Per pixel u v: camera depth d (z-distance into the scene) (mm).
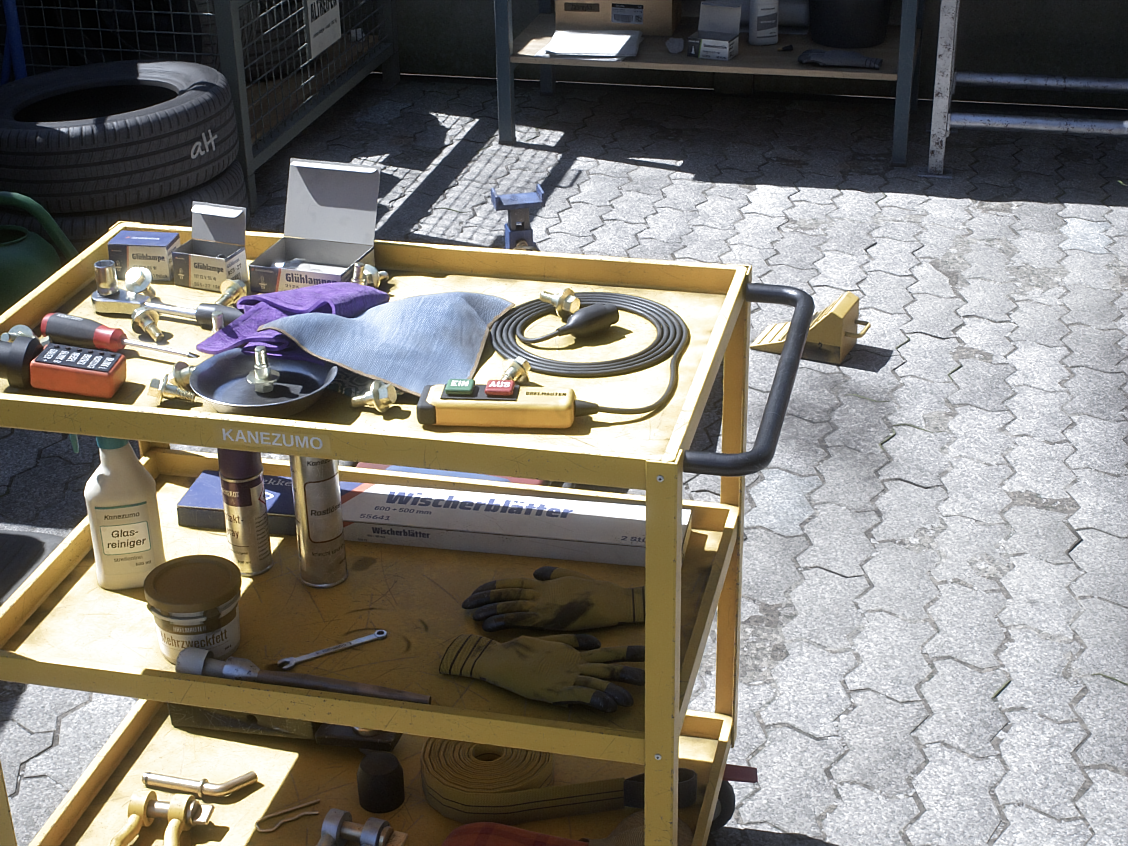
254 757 2343
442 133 5163
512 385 1775
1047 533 3082
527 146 5045
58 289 2075
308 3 4829
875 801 2447
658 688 1755
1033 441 3386
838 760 2532
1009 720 2608
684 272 2078
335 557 2104
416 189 4731
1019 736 2572
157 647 2009
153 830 2215
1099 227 4392
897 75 4716
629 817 2216
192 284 2117
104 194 3924
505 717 1827
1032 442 3383
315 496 2059
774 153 4948
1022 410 3504
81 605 2090
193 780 2272
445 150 5024
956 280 4107
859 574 2973
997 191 4642
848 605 2888
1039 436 3404
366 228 2138
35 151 3880
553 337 1943
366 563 2163
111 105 4447
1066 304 3971
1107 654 2750
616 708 1866
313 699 1869
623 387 1856
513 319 2006
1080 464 3301
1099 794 2452
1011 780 2482
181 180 3999
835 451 3363
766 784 2484
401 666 1967
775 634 2818
